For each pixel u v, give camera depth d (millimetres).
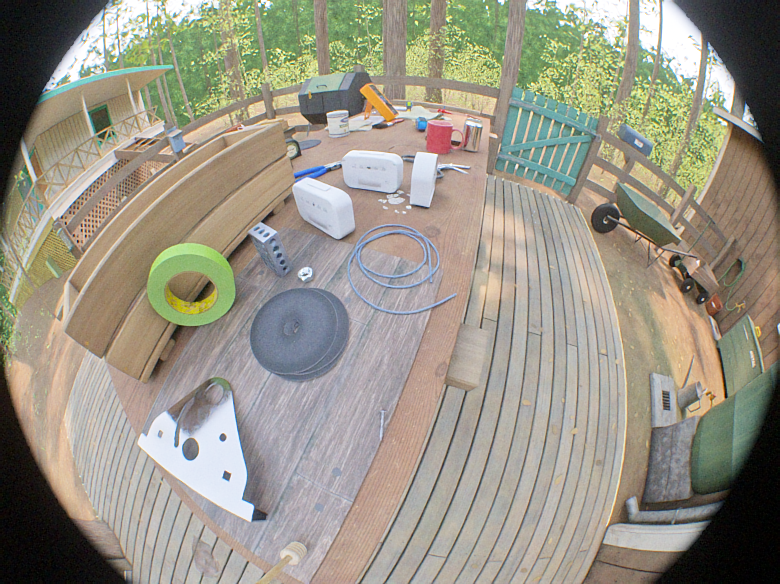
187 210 229
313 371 235
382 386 231
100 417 478
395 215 421
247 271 333
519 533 459
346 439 194
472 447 762
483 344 297
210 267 222
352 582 86
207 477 121
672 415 522
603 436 664
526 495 581
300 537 118
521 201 1939
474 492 631
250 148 303
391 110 898
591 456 617
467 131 616
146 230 170
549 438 733
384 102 869
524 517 512
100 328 111
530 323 1124
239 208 330
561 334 1069
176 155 1511
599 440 658
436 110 1226
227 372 229
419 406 219
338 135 770
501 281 1341
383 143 702
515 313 1167
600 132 1286
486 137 835
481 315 1168
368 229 395
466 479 673
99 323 110
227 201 300
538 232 1637
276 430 194
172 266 184
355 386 231
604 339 1018
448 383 289
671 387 648
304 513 138
